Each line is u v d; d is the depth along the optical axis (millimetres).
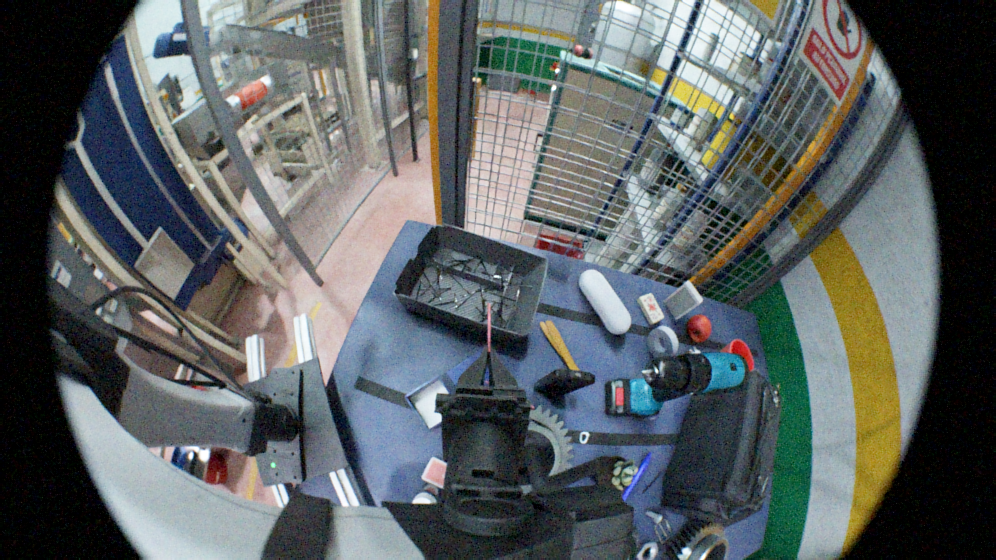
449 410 186
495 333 418
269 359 1076
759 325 558
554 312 504
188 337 958
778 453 300
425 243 492
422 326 458
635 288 564
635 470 280
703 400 364
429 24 308
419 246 471
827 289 291
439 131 458
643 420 392
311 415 306
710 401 341
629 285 566
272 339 1143
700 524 233
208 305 995
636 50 1345
